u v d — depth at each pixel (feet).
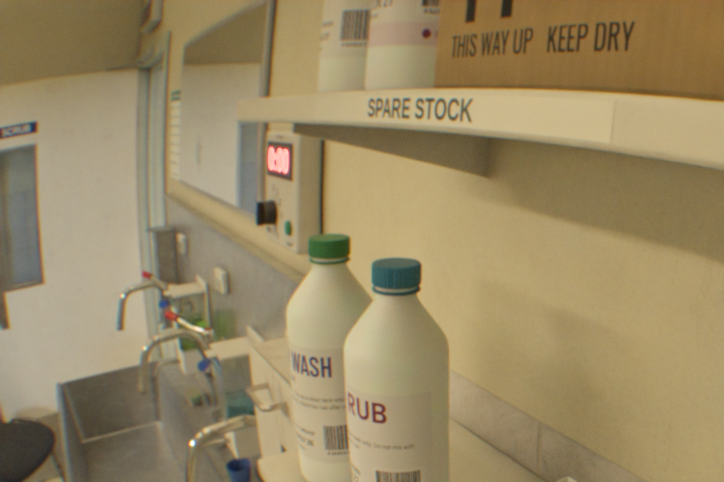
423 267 2.441
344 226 2.879
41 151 6.822
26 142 6.553
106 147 7.700
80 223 7.773
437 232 2.328
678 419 1.726
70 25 6.748
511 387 2.200
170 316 4.813
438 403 1.614
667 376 1.721
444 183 2.239
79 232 7.806
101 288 8.400
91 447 5.987
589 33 0.735
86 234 7.915
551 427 2.100
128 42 7.720
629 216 1.693
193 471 3.108
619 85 0.723
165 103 6.028
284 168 2.937
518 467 2.217
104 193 7.943
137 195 8.408
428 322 1.574
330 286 1.735
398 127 0.971
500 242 2.083
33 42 6.326
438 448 1.660
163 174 6.343
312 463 1.883
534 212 1.942
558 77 0.790
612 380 1.863
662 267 1.655
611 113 0.666
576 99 0.695
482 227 2.133
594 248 1.803
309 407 1.807
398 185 2.464
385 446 1.564
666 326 1.688
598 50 0.732
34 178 6.874
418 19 1.194
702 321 1.606
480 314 2.238
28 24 6.098
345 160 2.764
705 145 0.599
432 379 1.568
